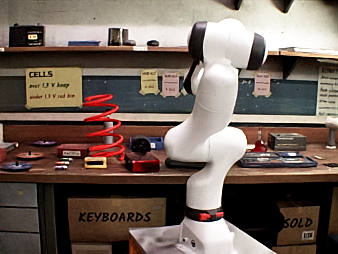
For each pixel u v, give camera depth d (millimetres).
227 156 1300
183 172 1666
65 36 2195
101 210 1821
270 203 2153
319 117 2321
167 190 2348
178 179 1621
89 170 1664
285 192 2279
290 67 2167
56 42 2196
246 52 1116
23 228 1631
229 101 1148
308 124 2347
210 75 1114
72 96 2239
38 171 1621
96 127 2250
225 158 1299
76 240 1830
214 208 1325
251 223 1760
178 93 2273
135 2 2193
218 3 2221
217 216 1319
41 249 1706
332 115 2346
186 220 1350
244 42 1113
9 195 1609
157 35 2226
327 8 2260
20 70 2204
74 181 1597
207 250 1256
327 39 2285
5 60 2190
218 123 1198
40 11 2166
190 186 1329
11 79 2207
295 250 2053
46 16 2172
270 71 2291
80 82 2231
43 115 2223
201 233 1285
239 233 1489
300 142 2129
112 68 2235
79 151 1865
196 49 1136
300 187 2398
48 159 1836
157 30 2222
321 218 2332
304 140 2129
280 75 2298
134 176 1609
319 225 2354
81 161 1817
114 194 1875
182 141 1272
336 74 2314
